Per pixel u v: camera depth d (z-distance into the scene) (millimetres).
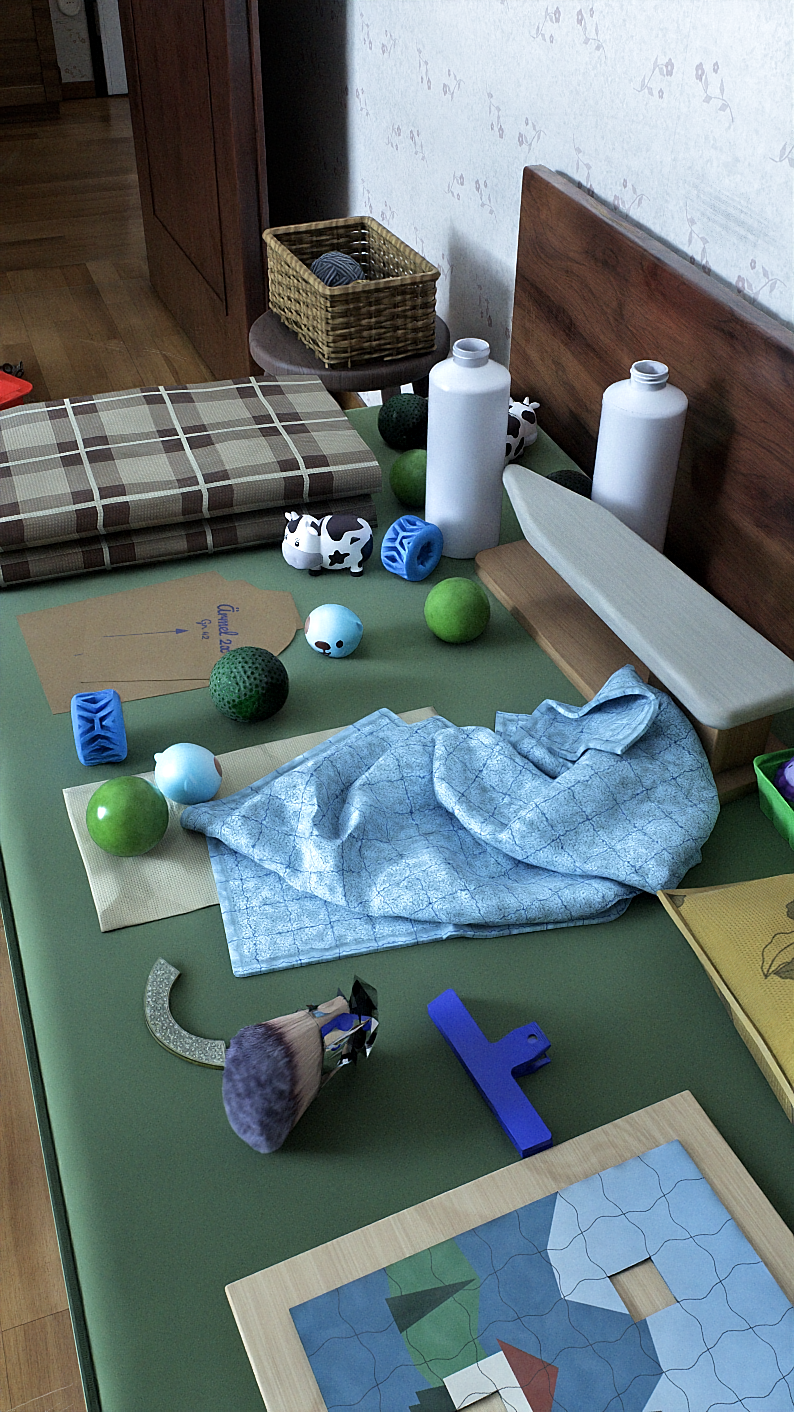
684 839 993
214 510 1326
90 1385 721
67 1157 826
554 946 961
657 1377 711
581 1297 746
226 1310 745
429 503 1356
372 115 2151
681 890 942
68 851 1030
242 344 2439
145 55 2619
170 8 2351
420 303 1716
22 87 4128
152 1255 770
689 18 1262
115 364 2781
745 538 1278
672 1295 749
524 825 993
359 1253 767
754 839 1051
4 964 1499
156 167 2767
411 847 1012
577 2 1454
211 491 1320
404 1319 734
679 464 1366
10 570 1295
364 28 2099
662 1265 761
